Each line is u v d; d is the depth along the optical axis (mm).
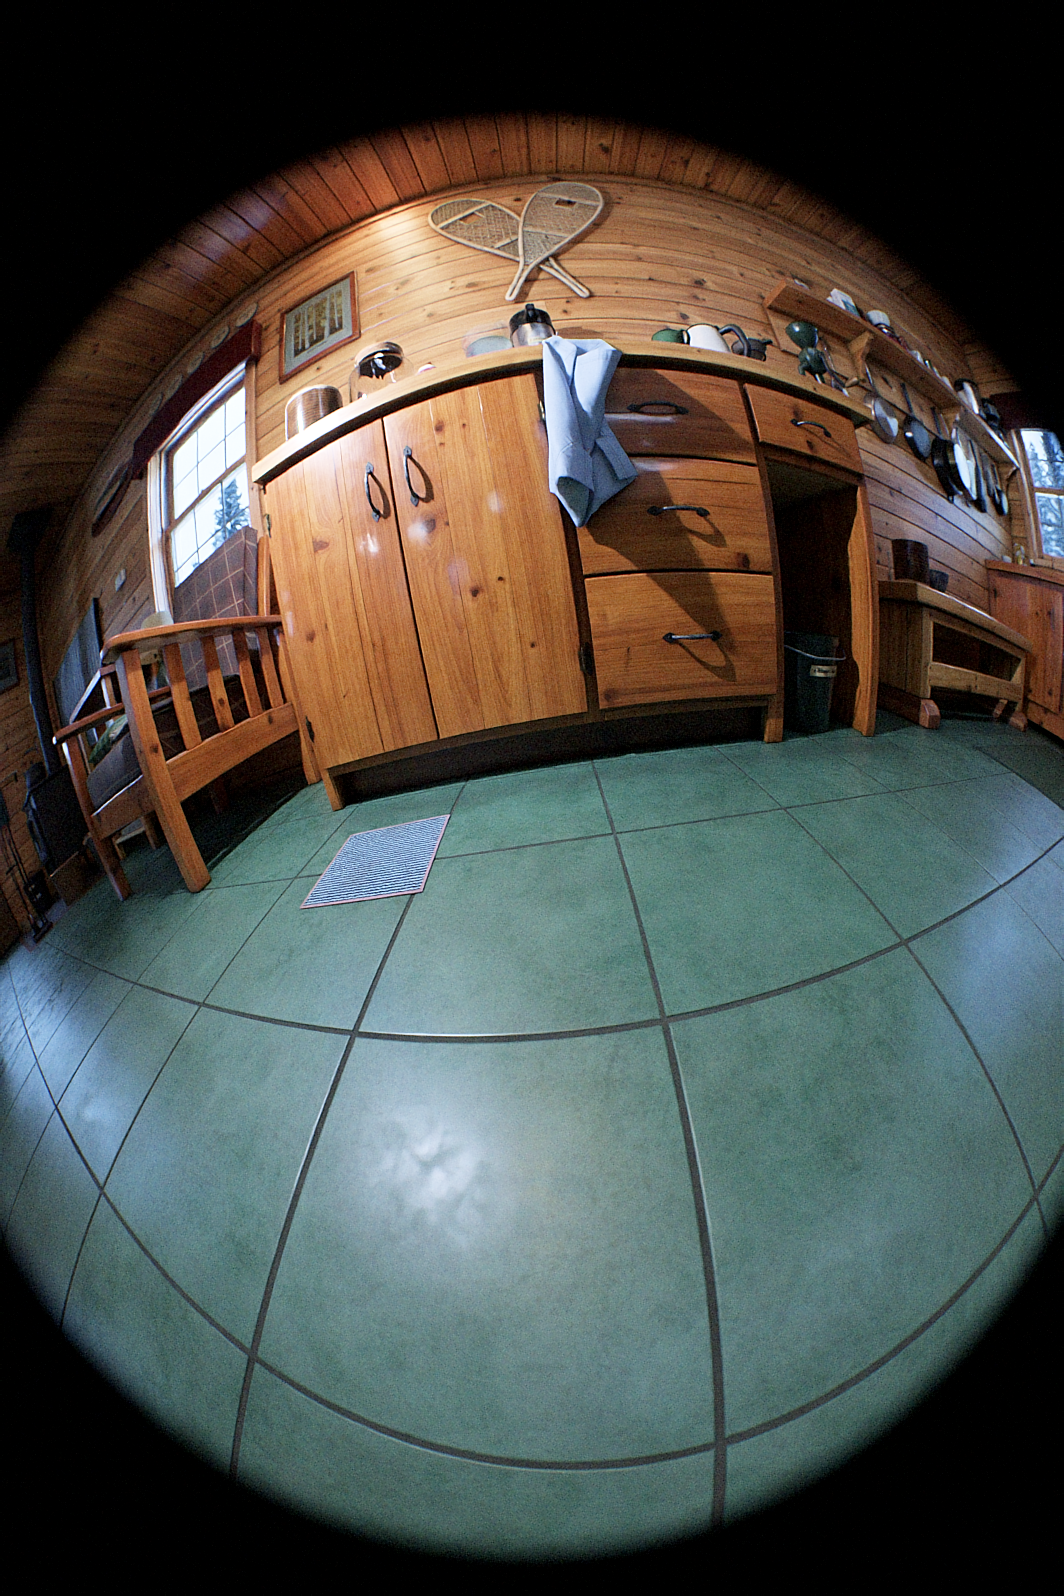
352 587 666
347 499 573
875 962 251
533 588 665
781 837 464
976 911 215
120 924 627
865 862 367
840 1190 121
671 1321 100
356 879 591
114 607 1016
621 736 868
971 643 827
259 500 922
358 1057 305
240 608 913
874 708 692
